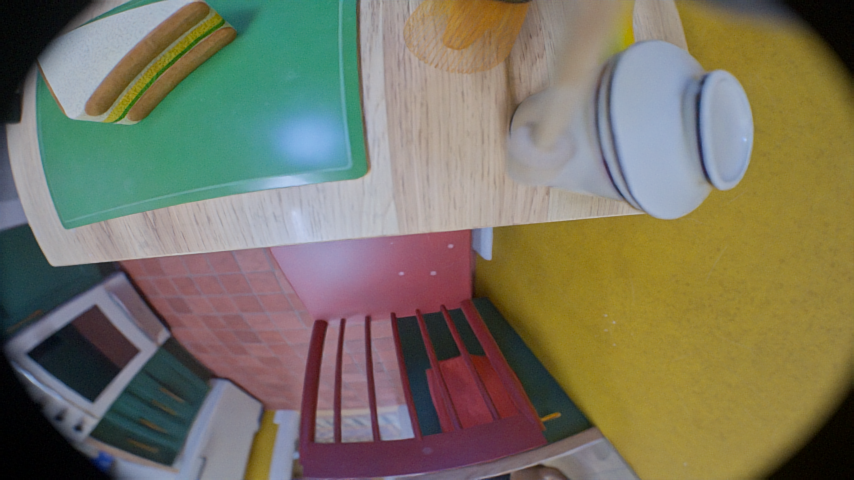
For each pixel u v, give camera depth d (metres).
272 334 1.044
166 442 0.406
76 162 0.067
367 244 0.471
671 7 0.099
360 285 0.508
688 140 0.056
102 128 0.067
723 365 0.151
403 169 0.138
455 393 0.461
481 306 0.927
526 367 0.581
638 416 0.246
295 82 0.097
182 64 0.064
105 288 0.546
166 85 0.069
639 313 0.299
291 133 0.109
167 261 0.761
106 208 0.089
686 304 0.222
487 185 0.153
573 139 0.057
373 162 0.132
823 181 0.067
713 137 0.059
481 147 0.141
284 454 0.973
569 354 0.471
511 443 0.229
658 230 0.266
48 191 0.065
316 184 0.130
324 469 0.180
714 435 0.111
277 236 0.138
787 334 0.093
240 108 0.095
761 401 0.086
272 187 0.120
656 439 0.190
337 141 0.117
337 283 0.494
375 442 0.246
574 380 0.441
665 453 0.159
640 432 0.226
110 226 0.099
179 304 0.854
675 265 0.242
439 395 0.456
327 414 1.547
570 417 0.383
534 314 0.630
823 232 0.073
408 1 0.088
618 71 0.054
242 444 0.809
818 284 0.075
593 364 0.389
